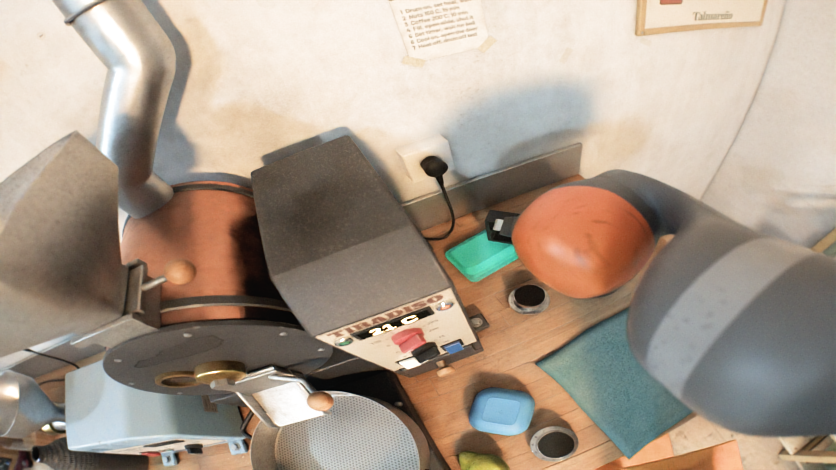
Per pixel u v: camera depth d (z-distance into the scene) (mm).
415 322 357
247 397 435
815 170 783
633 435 444
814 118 688
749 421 108
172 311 289
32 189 138
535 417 509
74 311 150
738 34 587
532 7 438
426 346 424
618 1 455
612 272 265
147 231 373
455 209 803
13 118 281
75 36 248
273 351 371
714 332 132
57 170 163
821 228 854
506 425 474
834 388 81
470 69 517
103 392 418
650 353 170
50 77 271
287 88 443
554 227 274
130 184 356
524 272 702
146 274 276
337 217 337
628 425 457
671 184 1149
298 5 342
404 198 733
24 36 208
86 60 281
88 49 271
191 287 316
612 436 452
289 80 434
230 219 420
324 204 354
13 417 339
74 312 151
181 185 442
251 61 387
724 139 1019
